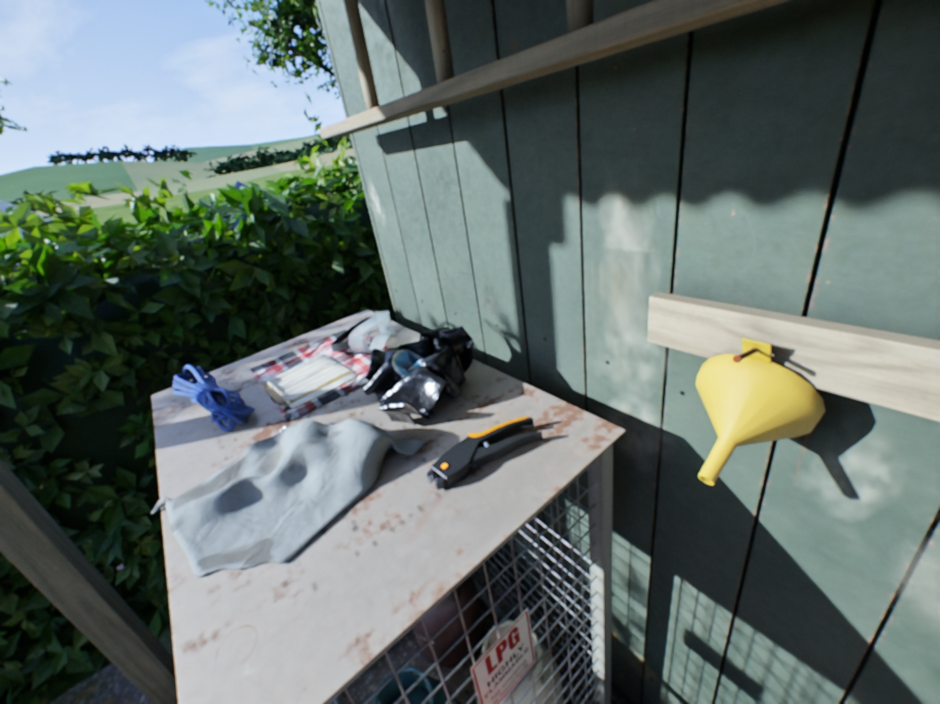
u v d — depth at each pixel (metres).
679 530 0.733
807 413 0.426
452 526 0.518
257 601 0.470
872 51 0.345
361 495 0.585
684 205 0.511
